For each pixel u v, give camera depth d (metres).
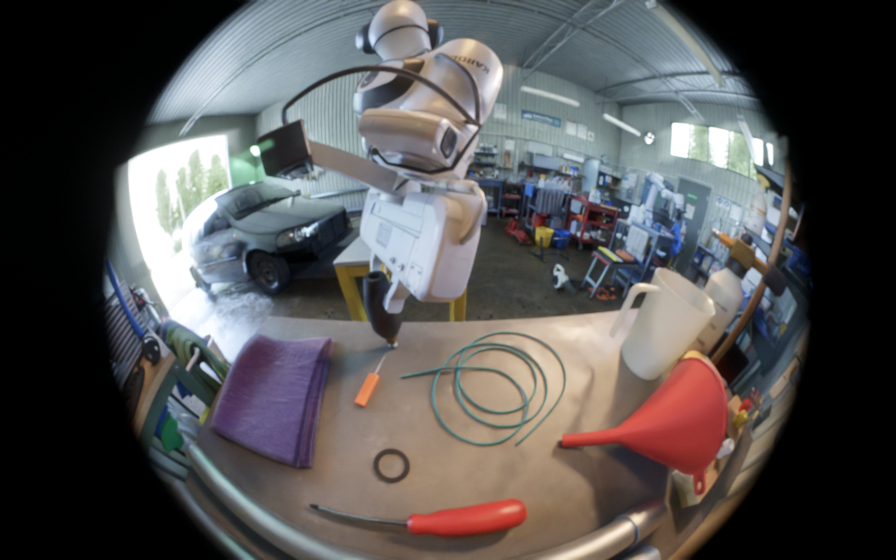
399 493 0.112
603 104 2.882
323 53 1.320
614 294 1.865
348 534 0.063
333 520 0.071
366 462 0.133
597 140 3.552
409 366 0.240
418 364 0.244
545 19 0.846
